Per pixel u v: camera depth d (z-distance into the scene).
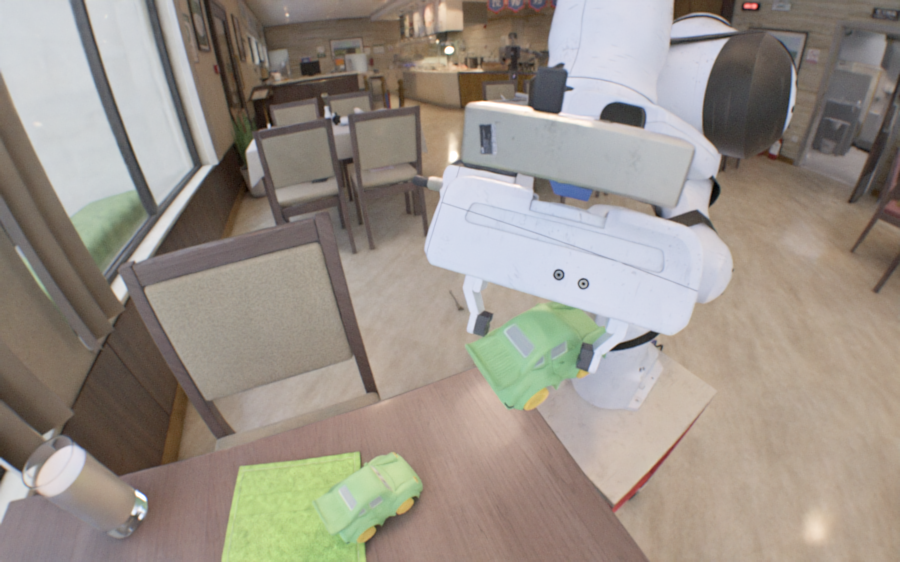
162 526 0.324
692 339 1.533
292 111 2.892
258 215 2.978
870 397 1.098
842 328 1.472
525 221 0.242
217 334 0.650
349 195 3.087
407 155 2.137
